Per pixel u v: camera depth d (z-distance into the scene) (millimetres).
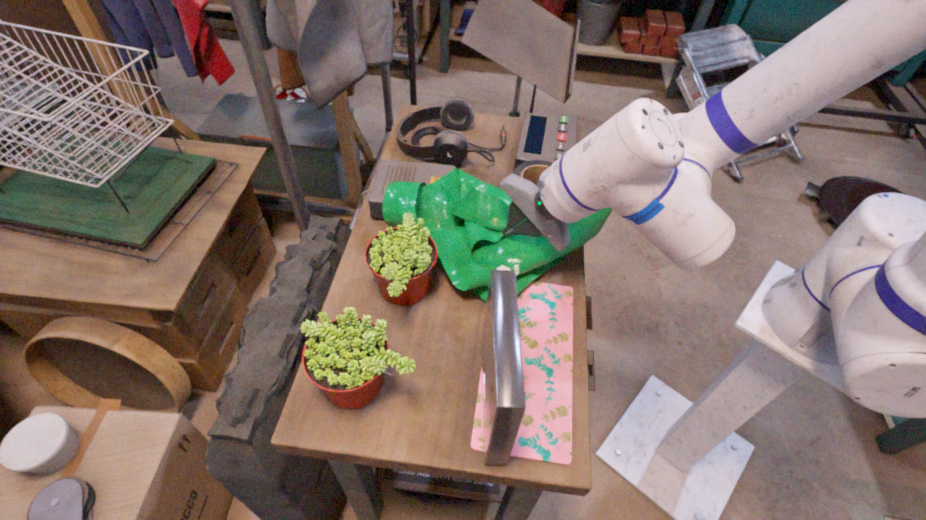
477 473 692
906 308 639
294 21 1096
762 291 1044
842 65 594
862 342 708
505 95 2875
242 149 1627
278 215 2160
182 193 1428
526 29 1469
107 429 1094
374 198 954
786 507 1492
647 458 1552
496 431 596
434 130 1182
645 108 613
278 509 1027
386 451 702
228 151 1616
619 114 628
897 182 2544
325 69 1210
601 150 639
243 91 2759
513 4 1518
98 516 985
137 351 1310
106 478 1030
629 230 2216
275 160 1924
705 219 672
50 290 1235
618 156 622
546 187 723
